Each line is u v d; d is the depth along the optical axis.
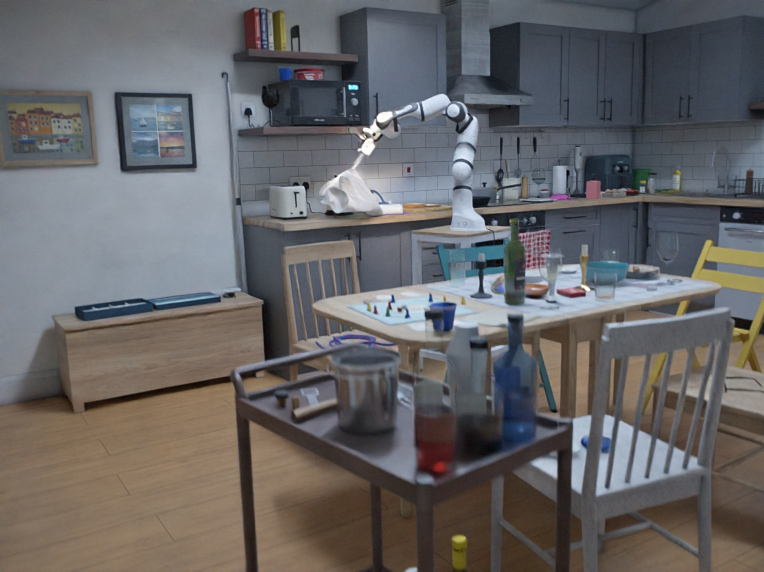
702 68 5.297
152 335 3.881
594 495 1.733
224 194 4.406
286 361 1.798
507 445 1.404
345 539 2.440
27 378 3.947
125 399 3.932
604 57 5.492
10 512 2.690
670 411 3.543
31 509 2.709
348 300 2.701
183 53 4.161
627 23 6.044
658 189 6.098
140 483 2.903
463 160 4.014
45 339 3.981
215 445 3.269
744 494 2.682
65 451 3.245
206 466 3.048
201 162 4.304
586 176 5.963
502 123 5.281
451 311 2.148
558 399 3.755
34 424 3.591
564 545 1.480
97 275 4.079
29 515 2.663
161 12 4.066
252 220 4.345
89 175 3.984
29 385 3.953
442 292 2.803
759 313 3.176
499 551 2.158
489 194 5.181
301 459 3.094
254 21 4.154
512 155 5.565
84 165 3.964
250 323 4.172
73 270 4.008
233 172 4.417
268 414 1.550
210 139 4.314
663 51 5.553
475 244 4.765
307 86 4.208
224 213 4.423
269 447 3.230
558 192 5.680
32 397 3.970
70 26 3.833
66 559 2.361
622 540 2.389
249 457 1.682
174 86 4.160
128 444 3.306
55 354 4.019
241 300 4.200
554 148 5.787
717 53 5.186
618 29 5.997
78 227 3.991
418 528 1.209
